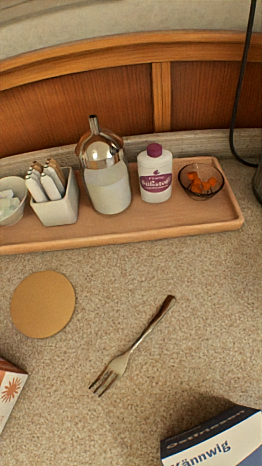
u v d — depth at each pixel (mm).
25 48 279
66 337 265
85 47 262
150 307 281
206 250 321
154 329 265
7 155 425
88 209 373
